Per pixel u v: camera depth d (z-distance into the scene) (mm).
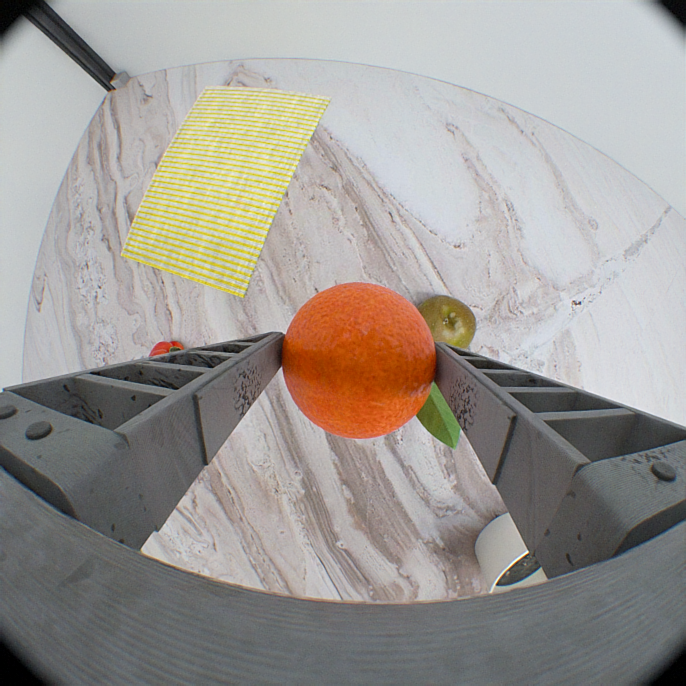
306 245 338
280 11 233
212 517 349
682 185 247
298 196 337
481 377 65
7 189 234
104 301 350
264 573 349
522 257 328
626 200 318
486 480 335
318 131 335
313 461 342
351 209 335
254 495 346
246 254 337
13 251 293
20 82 142
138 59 297
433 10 201
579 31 139
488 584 258
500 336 332
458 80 313
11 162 217
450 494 337
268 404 343
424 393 90
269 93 332
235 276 338
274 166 334
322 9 228
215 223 338
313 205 337
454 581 339
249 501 346
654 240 316
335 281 337
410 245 334
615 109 219
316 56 325
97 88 315
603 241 322
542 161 324
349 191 335
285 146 333
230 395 62
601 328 325
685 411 317
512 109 323
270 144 334
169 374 59
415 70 319
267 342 92
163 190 340
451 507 337
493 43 222
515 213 328
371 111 331
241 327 342
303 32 275
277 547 347
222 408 58
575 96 243
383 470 339
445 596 340
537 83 257
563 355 328
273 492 345
